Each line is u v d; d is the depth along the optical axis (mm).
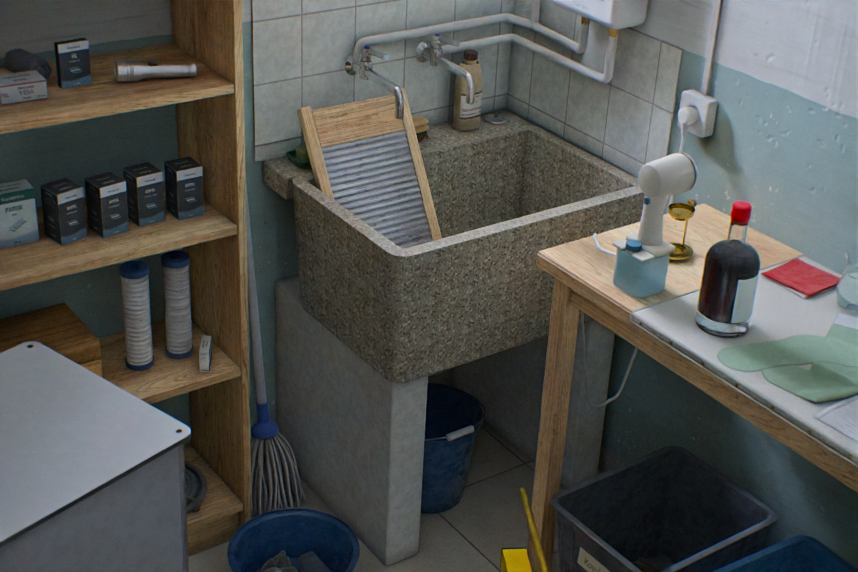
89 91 2725
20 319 2979
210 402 3334
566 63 3337
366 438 3231
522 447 3748
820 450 2388
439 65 3370
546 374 2999
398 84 3422
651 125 3211
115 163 3062
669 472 3302
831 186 2822
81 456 2166
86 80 2754
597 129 3376
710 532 3242
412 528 3301
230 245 3014
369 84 3369
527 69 3552
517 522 3487
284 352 3501
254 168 3283
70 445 2191
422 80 3461
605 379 3500
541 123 3556
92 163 3030
